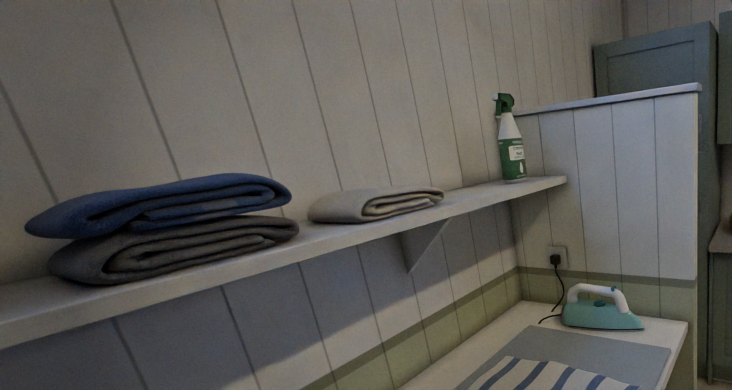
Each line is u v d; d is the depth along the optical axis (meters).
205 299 0.678
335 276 0.882
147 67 0.603
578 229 1.350
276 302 0.777
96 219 0.427
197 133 0.659
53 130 0.527
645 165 1.174
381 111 0.967
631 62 1.978
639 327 1.224
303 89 0.804
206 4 0.662
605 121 1.192
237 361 0.723
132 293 0.418
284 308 0.790
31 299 0.411
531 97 1.568
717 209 2.405
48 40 0.520
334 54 0.858
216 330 0.693
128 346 0.597
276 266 0.540
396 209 0.753
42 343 0.526
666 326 1.240
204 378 0.681
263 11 0.736
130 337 0.599
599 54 2.033
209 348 0.685
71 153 0.541
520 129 1.340
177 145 0.637
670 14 2.334
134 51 0.590
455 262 1.223
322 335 0.861
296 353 0.815
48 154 0.524
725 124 2.076
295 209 0.800
